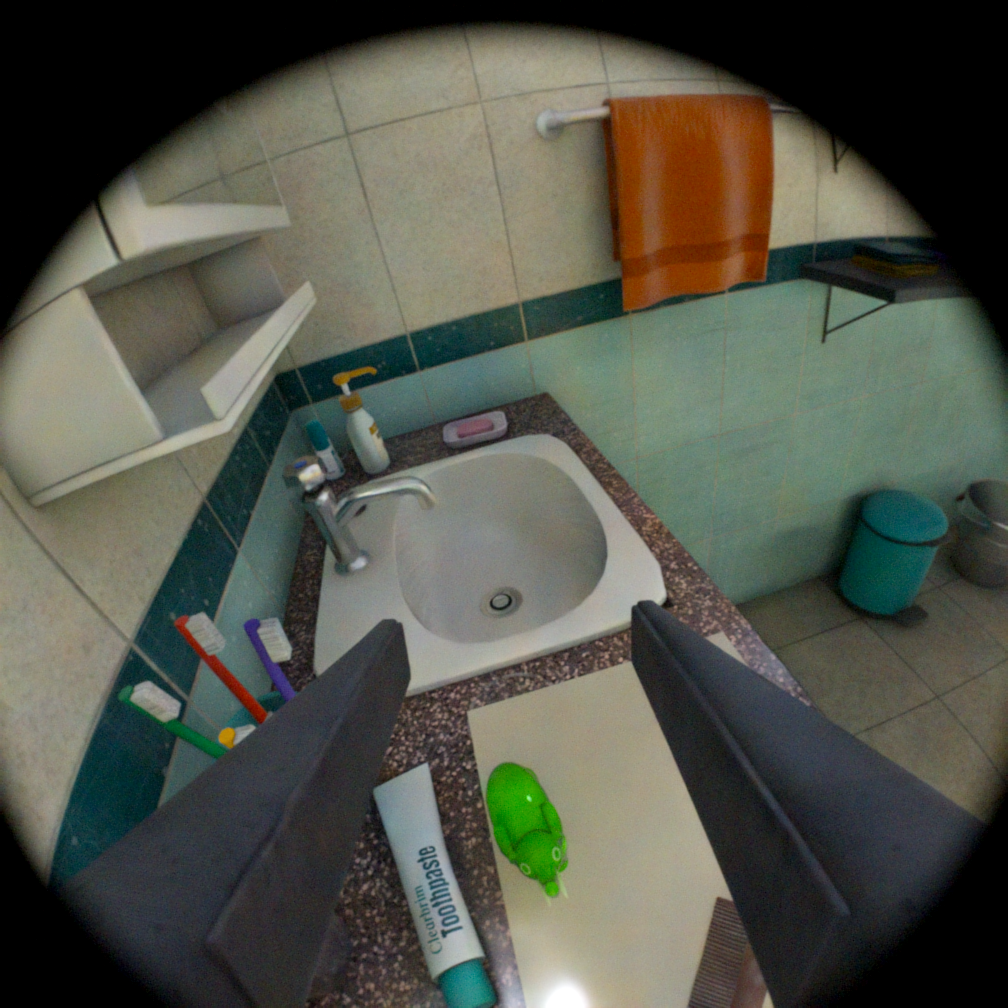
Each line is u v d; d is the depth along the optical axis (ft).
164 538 1.237
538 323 2.723
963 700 3.420
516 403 2.948
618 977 0.825
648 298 2.484
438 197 2.230
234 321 1.922
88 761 0.790
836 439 3.688
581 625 1.458
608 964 0.846
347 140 1.991
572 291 2.646
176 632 1.180
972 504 3.874
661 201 2.217
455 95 1.954
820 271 2.621
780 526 4.170
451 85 1.921
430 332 2.637
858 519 4.062
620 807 1.072
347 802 0.206
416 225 2.291
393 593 1.759
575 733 1.235
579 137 2.162
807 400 3.404
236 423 1.906
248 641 1.534
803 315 2.978
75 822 0.711
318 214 2.166
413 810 1.116
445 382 2.829
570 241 2.477
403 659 0.322
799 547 4.401
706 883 0.915
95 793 0.780
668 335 2.912
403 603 1.709
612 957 0.854
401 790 1.194
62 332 0.653
